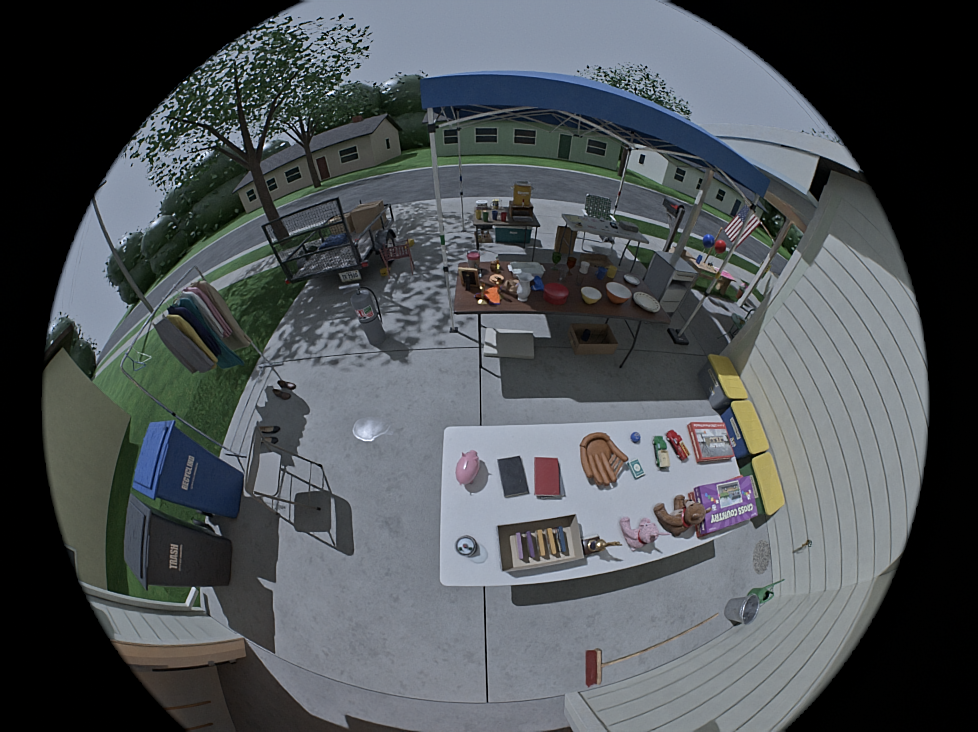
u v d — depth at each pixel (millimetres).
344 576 1459
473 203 5187
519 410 2181
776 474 1421
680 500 1003
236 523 1544
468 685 1070
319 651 1096
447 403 2219
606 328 2596
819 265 692
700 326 2896
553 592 1440
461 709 948
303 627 1184
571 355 2508
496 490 1122
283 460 1908
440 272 3331
